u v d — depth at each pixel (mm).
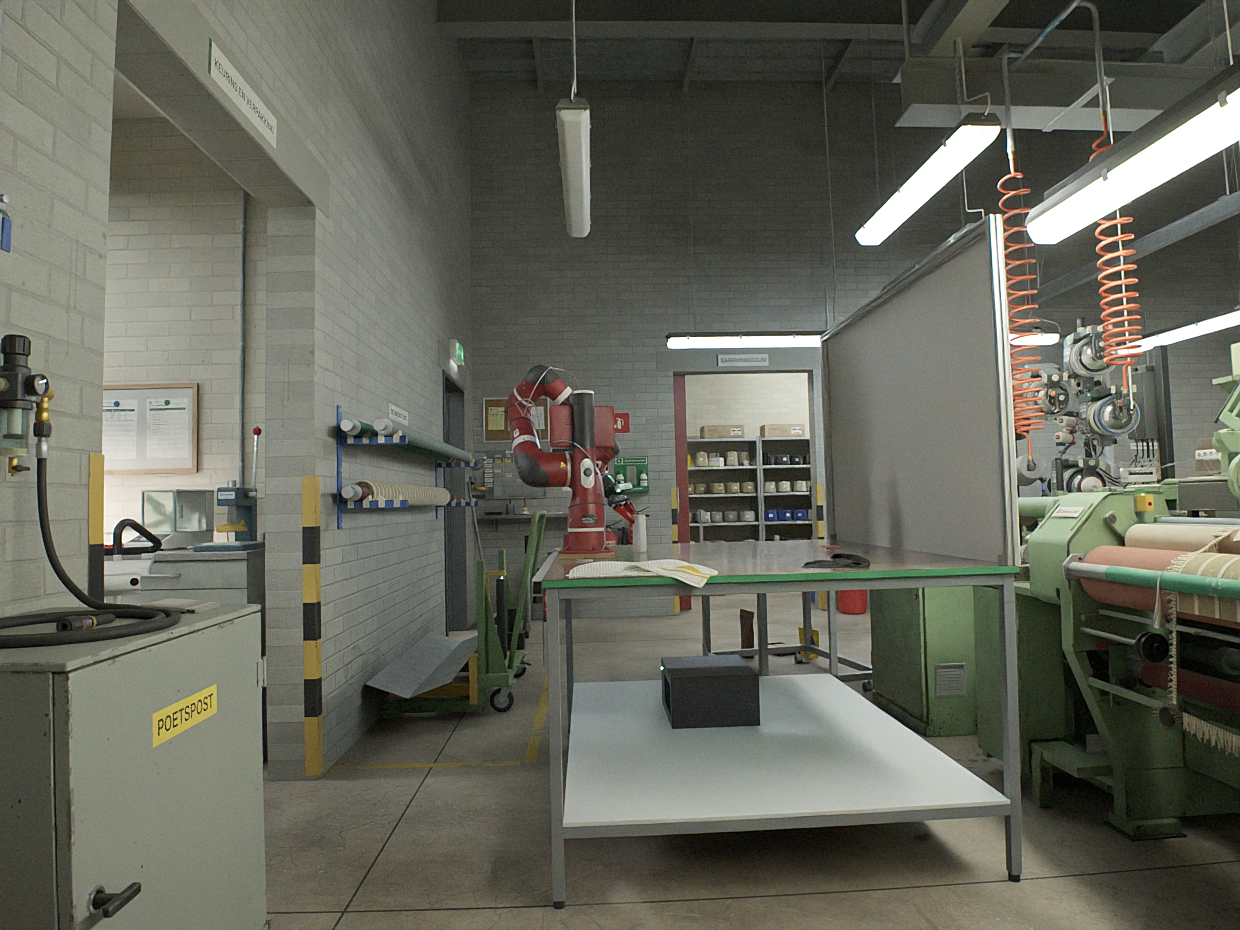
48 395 1437
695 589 2045
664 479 7251
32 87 1464
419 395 4965
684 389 7534
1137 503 2326
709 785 2240
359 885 2126
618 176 7390
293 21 2851
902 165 7505
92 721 980
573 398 2902
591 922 1918
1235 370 2357
